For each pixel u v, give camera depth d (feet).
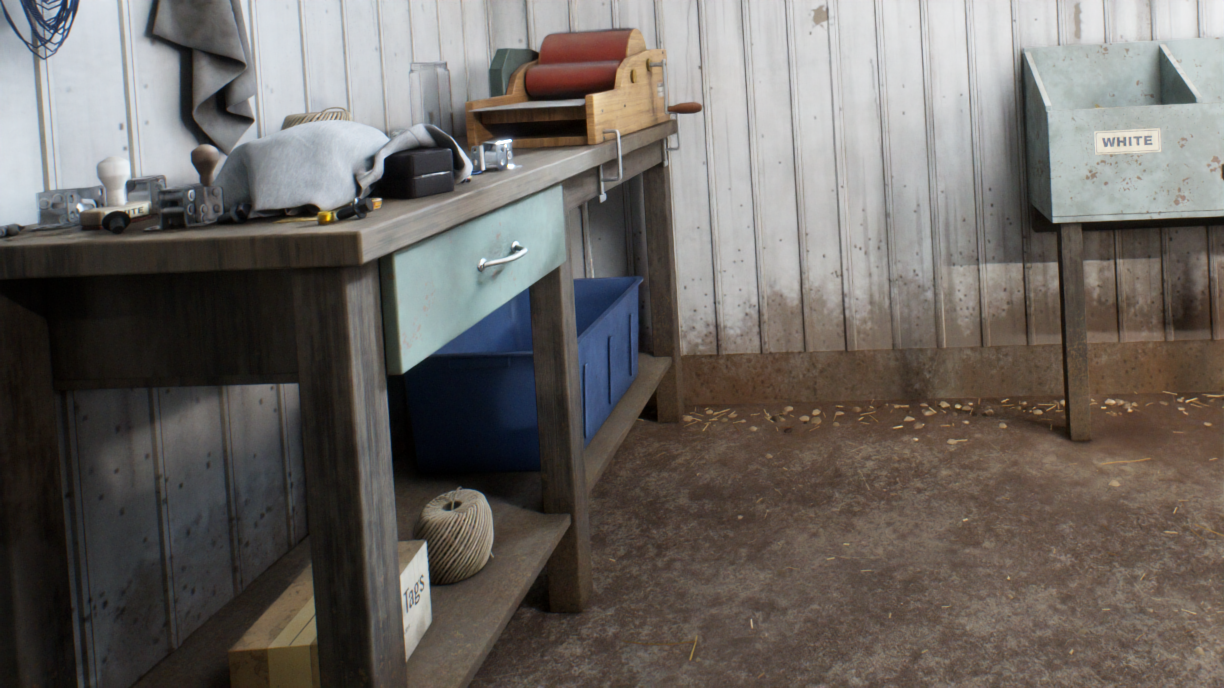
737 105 7.210
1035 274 7.075
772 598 4.635
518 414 5.050
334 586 2.744
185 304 2.957
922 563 4.876
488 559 4.192
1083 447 6.158
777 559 4.993
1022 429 6.500
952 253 7.118
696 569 4.939
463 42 6.885
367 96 5.538
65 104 3.458
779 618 4.467
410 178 3.280
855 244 7.174
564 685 4.067
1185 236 6.977
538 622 4.542
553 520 4.521
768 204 7.216
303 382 2.730
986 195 7.083
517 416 5.052
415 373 5.073
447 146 3.556
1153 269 7.005
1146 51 6.877
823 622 4.416
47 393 2.976
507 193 3.728
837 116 7.135
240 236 2.684
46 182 3.355
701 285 7.280
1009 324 7.102
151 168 3.853
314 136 3.195
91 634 3.430
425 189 3.323
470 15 7.041
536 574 4.108
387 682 2.820
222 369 2.955
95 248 2.714
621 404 6.021
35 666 2.883
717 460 6.271
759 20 7.173
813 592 4.667
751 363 7.272
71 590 3.373
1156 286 7.007
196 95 3.987
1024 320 7.092
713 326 7.283
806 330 7.211
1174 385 7.024
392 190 3.332
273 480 4.509
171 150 3.968
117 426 3.613
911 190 7.126
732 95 7.210
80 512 3.412
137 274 2.967
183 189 2.871
